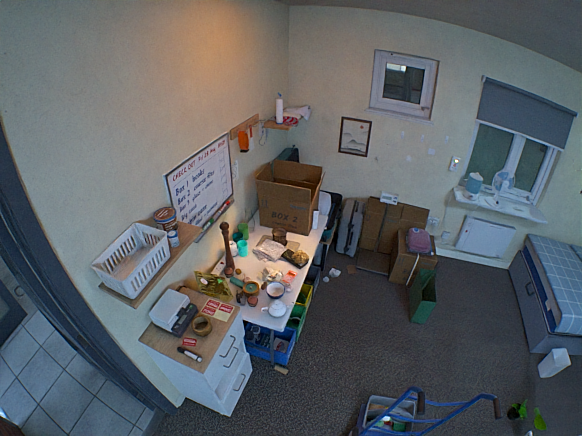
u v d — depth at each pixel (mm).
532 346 1794
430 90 2207
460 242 2758
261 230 2226
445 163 2468
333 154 2853
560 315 1546
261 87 2039
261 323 1547
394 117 2388
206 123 1483
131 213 1089
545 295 1865
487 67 1812
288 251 1992
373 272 2822
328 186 3083
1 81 422
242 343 1664
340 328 2309
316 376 1944
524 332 2023
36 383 1527
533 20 729
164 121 1158
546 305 1804
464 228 2653
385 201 2644
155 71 1007
